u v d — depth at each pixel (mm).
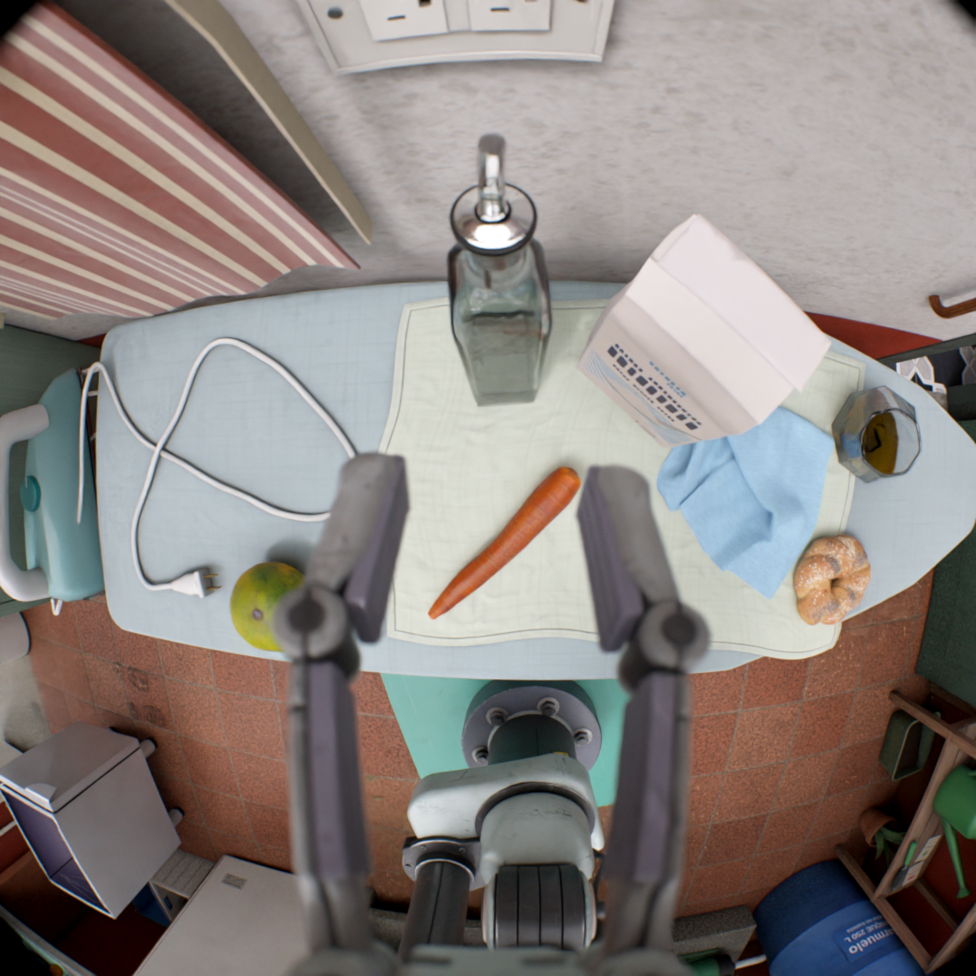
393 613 394
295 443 393
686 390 243
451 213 144
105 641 1365
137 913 1229
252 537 399
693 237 202
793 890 1209
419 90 171
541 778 357
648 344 236
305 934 1056
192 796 1383
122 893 861
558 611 388
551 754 387
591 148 218
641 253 357
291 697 57
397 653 398
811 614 354
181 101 145
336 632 63
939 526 368
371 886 1366
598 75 158
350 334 386
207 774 1371
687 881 1310
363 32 123
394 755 1325
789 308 201
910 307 361
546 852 295
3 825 915
